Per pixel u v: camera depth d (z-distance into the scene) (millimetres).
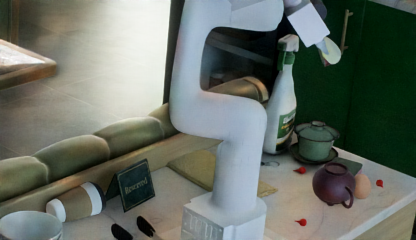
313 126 2281
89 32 5702
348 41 3732
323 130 2287
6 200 1940
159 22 5990
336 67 3793
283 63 2250
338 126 3852
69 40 5544
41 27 5709
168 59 4353
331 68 3809
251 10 1788
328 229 2022
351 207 2120
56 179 2044
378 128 3740
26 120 4491
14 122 4459
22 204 1898
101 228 1941
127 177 2019
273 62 4005
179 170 2191
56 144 2094
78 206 1929
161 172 2192
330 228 2026
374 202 2151
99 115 4620
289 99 2305
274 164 2283
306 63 3876
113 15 6036
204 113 1787
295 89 3939
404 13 3554
